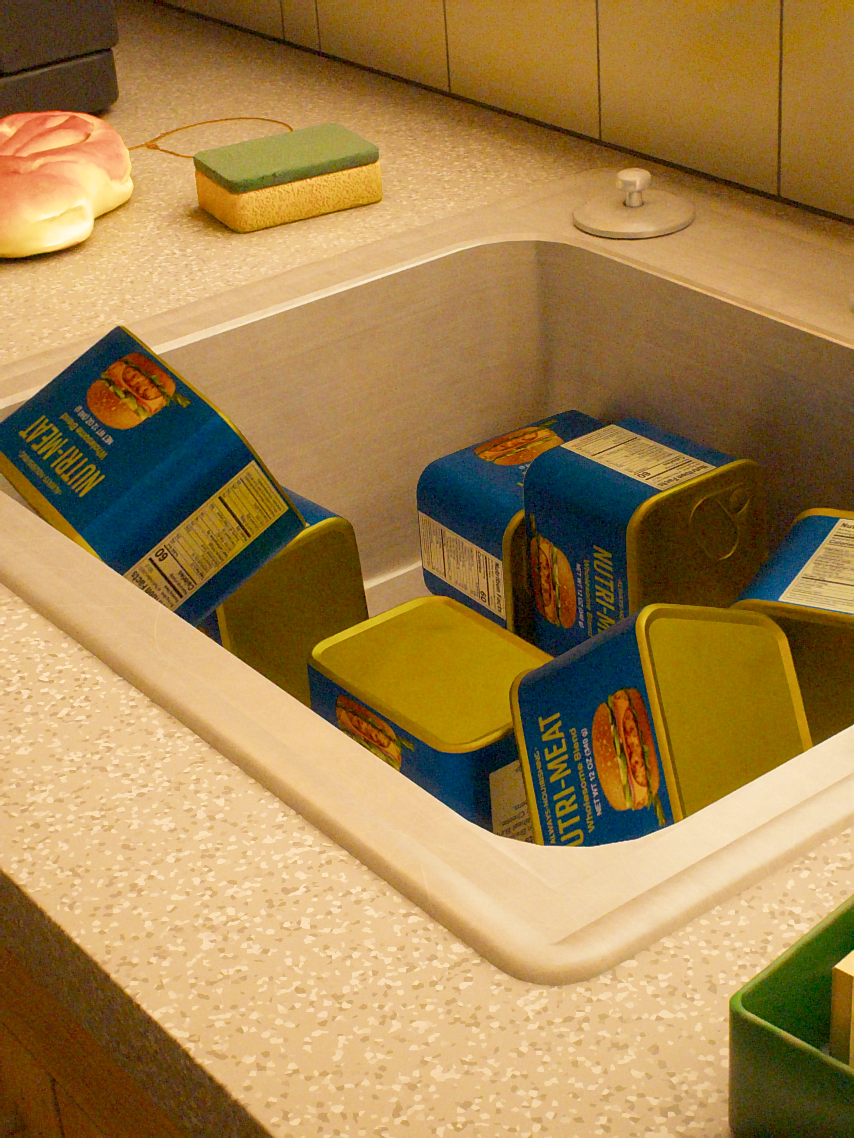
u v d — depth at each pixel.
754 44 1.150
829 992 0.578
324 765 0.721
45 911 0.665
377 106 1.384
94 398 0.937
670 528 0.993
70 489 0.905
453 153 1.289
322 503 1.142
